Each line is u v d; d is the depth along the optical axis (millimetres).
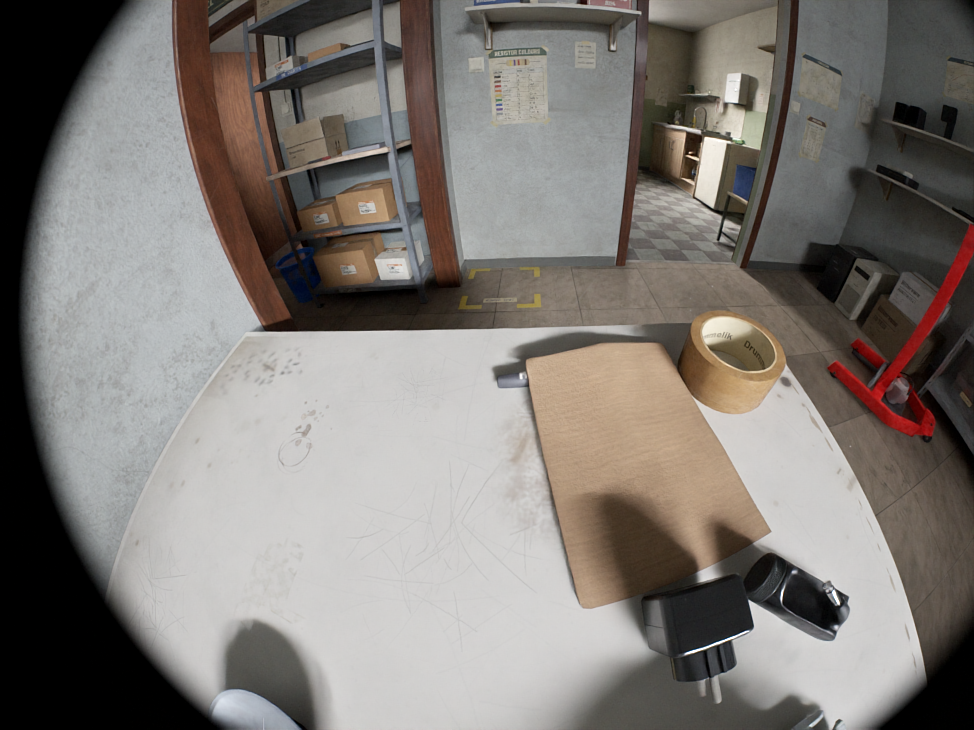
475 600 138
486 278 1896
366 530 166
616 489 196
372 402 260
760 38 2156
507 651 112
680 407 253
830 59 1059
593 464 213
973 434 546
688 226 2727
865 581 100
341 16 921
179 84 139
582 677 98
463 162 1576
